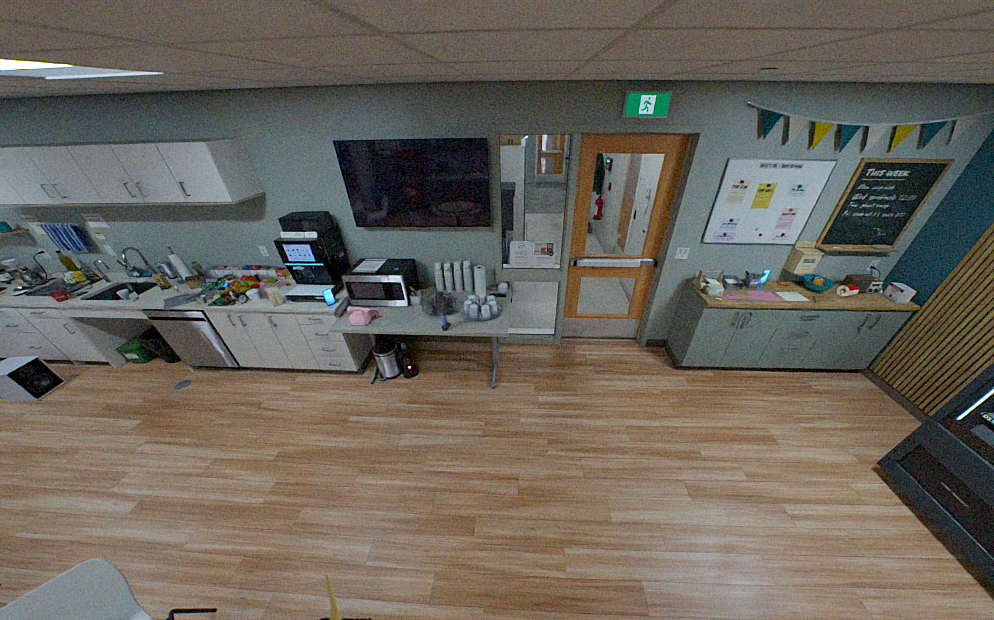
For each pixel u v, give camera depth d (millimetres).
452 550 1899
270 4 511
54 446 2483
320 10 552
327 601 1694
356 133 2445
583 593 1718
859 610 1625
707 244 2816
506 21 653
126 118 2444
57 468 2326
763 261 2879
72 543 1912
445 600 1699
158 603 1677
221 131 2473
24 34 628
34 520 2020
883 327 2724
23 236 3094
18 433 2584
